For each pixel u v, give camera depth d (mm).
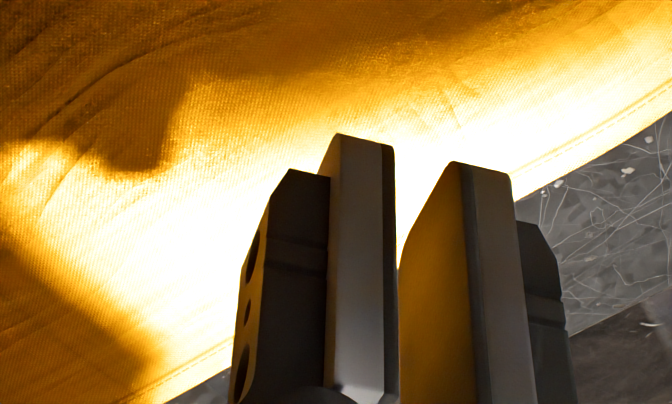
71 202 223
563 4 216
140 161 220
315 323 115
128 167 220
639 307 1918
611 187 260
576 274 281
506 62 224
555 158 247
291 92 216
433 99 226
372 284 116
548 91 232
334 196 125
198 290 251
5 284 235
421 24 212
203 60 206
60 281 238
